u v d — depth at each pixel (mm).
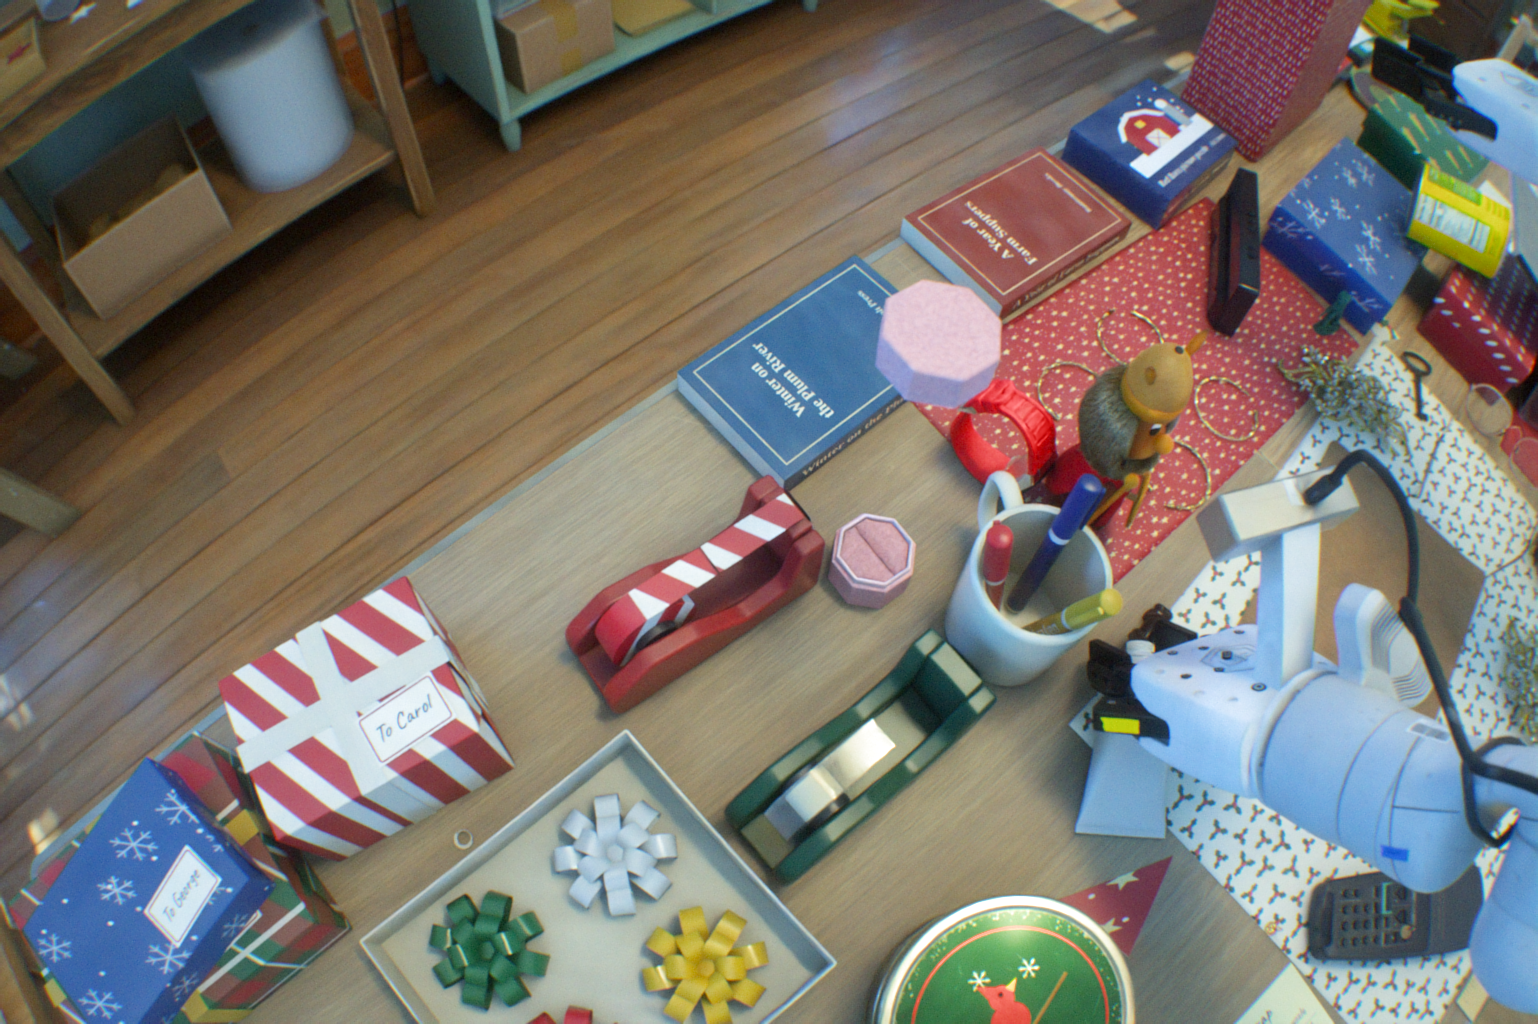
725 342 658
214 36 1346
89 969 395
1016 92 1915
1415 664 377
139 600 1382
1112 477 532
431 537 1439
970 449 642
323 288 1656
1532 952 217
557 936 507
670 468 640
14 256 1107
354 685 479
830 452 632
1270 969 490
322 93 1444
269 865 463
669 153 1798
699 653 561
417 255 1685
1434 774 294
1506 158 388
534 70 1690
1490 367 660
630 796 544
